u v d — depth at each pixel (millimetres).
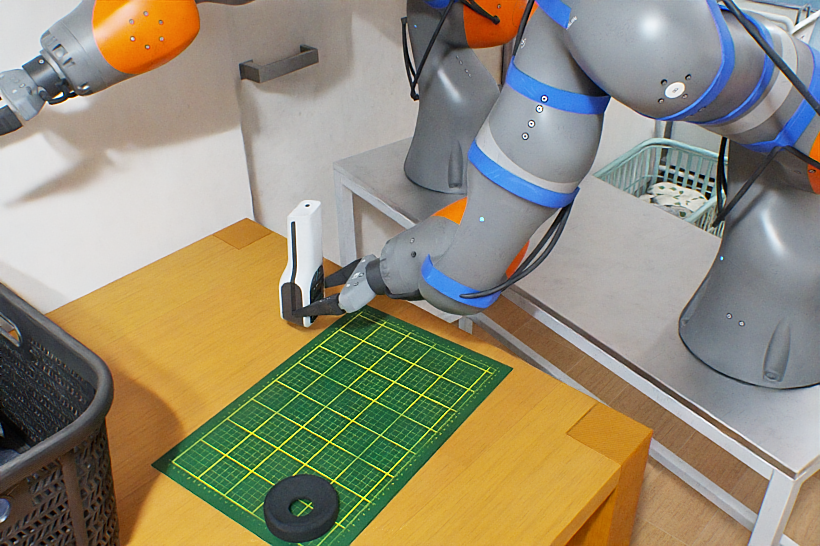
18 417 1094
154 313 1375
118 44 1072
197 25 1127
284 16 1661
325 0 1726
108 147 1384
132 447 1119
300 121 1803
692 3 749
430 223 1086
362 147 1989
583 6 778
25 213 1316
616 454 1093
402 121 2066
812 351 1167
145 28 1077
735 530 1907
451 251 1005
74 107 1311
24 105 1039
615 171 2873
